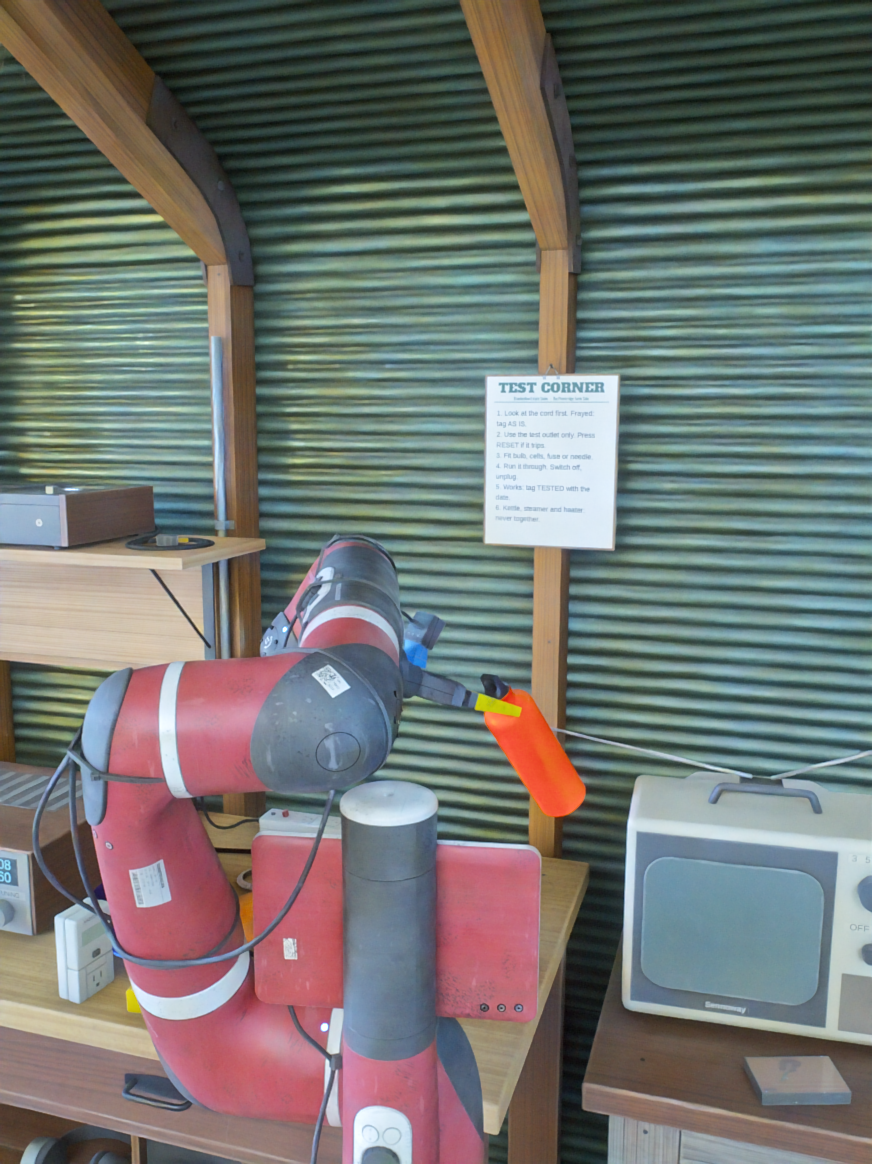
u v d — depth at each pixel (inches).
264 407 74.51
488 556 71.14
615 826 71.54
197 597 73.43
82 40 53.72
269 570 76.59
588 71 55.93
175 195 62.94
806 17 50.39
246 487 73.81
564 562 67.29
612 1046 51.55
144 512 71.37
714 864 51.12
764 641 66.30
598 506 64.47
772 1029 52.04
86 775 29.12
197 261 74.11
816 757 66.48
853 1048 51.50
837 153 58.56
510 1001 34.19
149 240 74.13
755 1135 46.45
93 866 61.52
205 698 28.39
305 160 66.39
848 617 64.76
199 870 32.36
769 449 64.40
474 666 72.82
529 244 66.68
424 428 71.03
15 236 77.32
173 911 31.85
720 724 68.07
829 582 64.67
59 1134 78.18
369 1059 32.77
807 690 66.19
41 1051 52.87
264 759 28.13
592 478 64.31
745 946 51.38
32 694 84.87
